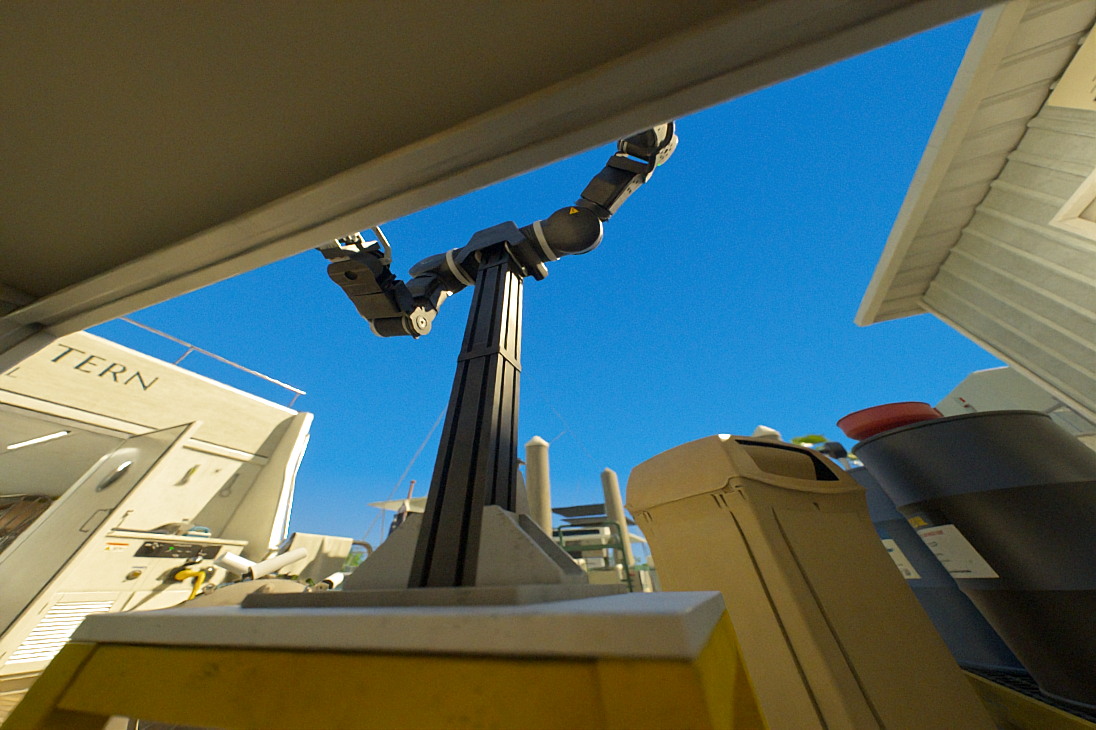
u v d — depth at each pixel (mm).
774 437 4016
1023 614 939
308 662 157
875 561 1069
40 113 218
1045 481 999
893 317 3953
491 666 133
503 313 514
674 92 189
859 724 736
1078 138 2109
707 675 121
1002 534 1000
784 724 828
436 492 324
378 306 558
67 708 183
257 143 235
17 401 2405
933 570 1399
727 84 185
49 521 2256
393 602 197
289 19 184
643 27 190
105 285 295
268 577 1066
